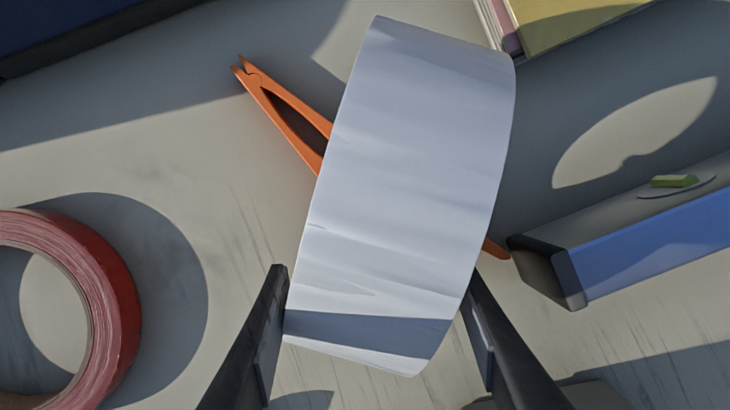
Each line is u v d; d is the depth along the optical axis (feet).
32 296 0.720
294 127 0.701
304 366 0.726
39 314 0.722
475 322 0.338
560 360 0.724
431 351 0.362
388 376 0.727
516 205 0.708
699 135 0.700
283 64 0.695
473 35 0.691
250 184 0.707
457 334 0.722
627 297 0.717
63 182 0.708
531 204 0.708
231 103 0.699
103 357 0.664
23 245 0.653
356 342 0.375
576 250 0.541
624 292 0.716
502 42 0.632
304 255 0.330
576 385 0.708
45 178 0.708
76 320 0.723
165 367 0.727
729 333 0.720
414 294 0.334
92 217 0.712
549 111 0.698
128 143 0.704
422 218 0.319
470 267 0.323
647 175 0.704
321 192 0.318
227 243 0.714
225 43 0.693
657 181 0.637
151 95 0.699
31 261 0.717
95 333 0.662
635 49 0.691
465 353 0.724
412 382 0.727
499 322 0.324
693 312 0.718
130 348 0.694
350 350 0.391
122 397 0.731
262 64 0.695
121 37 0.693
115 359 0.664
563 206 0.708
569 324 0.720
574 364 0.724
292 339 0.405
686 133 0.699
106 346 0.663
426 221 0.319
